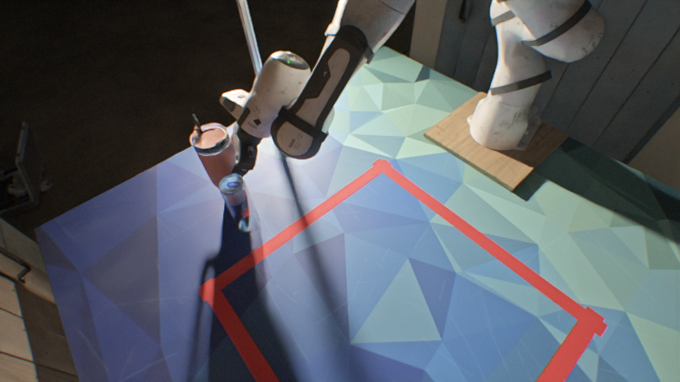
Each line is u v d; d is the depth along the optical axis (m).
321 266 0.768
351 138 1.037
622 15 1.202
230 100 0.711
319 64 0.550
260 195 0.910
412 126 1.059
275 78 0.637
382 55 1.337
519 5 0.648
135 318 0.713
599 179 0.889
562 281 0.719
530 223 0.814
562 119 1.559
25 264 0.859
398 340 0.660
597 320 0.665
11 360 0.656
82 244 0.838
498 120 0.900
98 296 0.748
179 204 0.904
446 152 0.979
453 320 0.679
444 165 0.947
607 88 1.358
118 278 0.774
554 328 0.660
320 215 0.858
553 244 0.775
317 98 0.571
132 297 0.743
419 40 1.956
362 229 0.826
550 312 0.679
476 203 0.859
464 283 0.726
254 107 0.682
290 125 0.594
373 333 0.670
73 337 0.694
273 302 0.720
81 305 0.737
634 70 1.261
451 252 0.775
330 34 0.547
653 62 1.208
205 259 0.794
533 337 0.651
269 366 0.641
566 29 0.651
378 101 1.149
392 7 0.528
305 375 0.629
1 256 0.861
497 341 0.650
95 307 0.733
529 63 0.797
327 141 1.034
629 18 1.192
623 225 0.798
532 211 0.835
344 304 0.710
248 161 0.742
